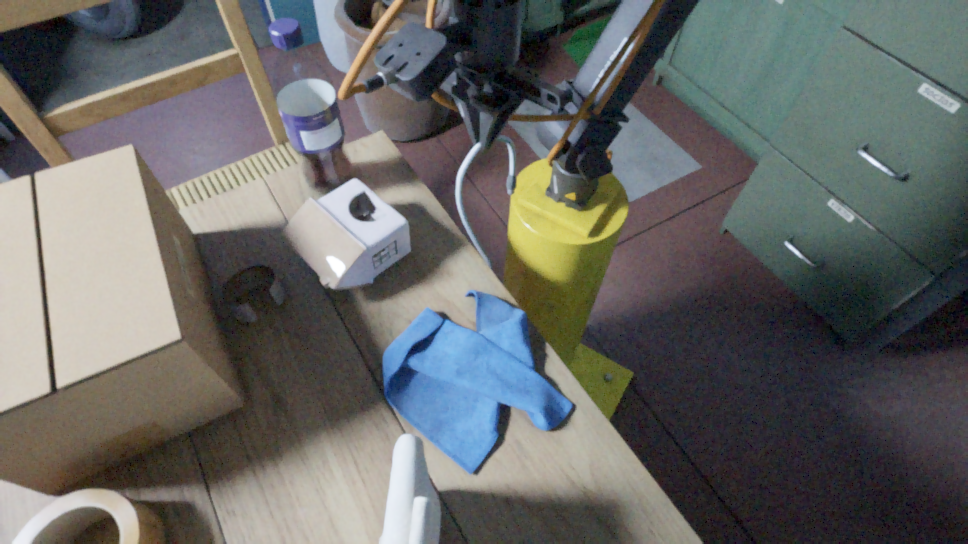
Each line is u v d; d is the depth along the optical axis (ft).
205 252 2.220
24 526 1.631
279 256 2.214
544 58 6.996
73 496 1.534
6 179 5.354
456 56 1.473
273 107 3.705
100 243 1.614
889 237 3.835
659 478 4.034
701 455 4.135
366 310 2.075
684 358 4.597
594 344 4.660
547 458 1.768
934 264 3.642
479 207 5.529
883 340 4.194
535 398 1.815
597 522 1.660
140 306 1.493
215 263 2.190
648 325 4.774
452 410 1.840
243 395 1.875
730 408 4.351
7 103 2.856
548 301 2.641
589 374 4.448
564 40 7.232
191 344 1.504
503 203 5.565
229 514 1.658
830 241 4.260
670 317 4.824
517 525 1.652
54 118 3.030
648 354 4.613
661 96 6.590
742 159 5.985
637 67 1.806
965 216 3.360
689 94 6.183
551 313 2.730
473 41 1.389
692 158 5.980
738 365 4.567
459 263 2.207
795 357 4.617
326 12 5.986
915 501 3.968
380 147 2.588
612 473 1.744
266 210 2.354
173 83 3.270
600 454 1.777
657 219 5.473
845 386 4.473
